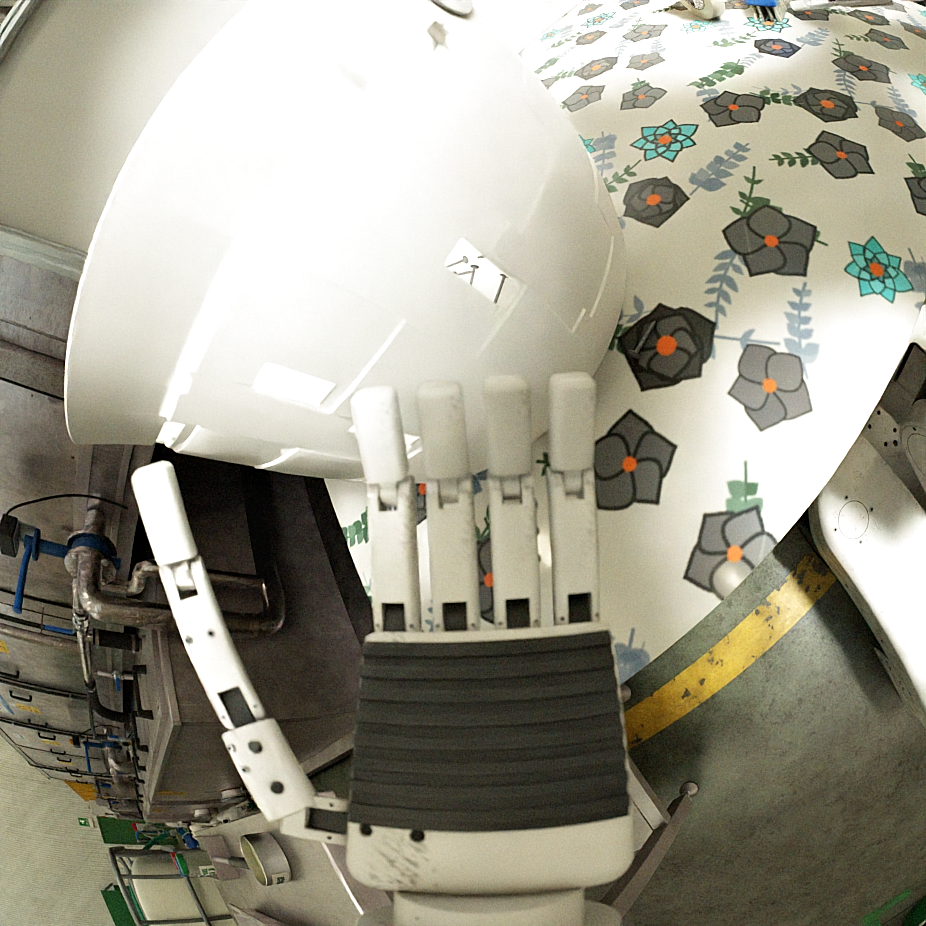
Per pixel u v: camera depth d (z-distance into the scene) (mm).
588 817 70
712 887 439
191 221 83
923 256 110
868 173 134
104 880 2384
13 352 498
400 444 129
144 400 125
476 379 186
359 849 69
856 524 366
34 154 246
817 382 176
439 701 98
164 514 97
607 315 223
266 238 102
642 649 220
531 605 124
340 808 84
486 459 261
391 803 78
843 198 156
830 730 464
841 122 141
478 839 70
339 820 80
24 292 438
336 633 1317
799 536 677
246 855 289
